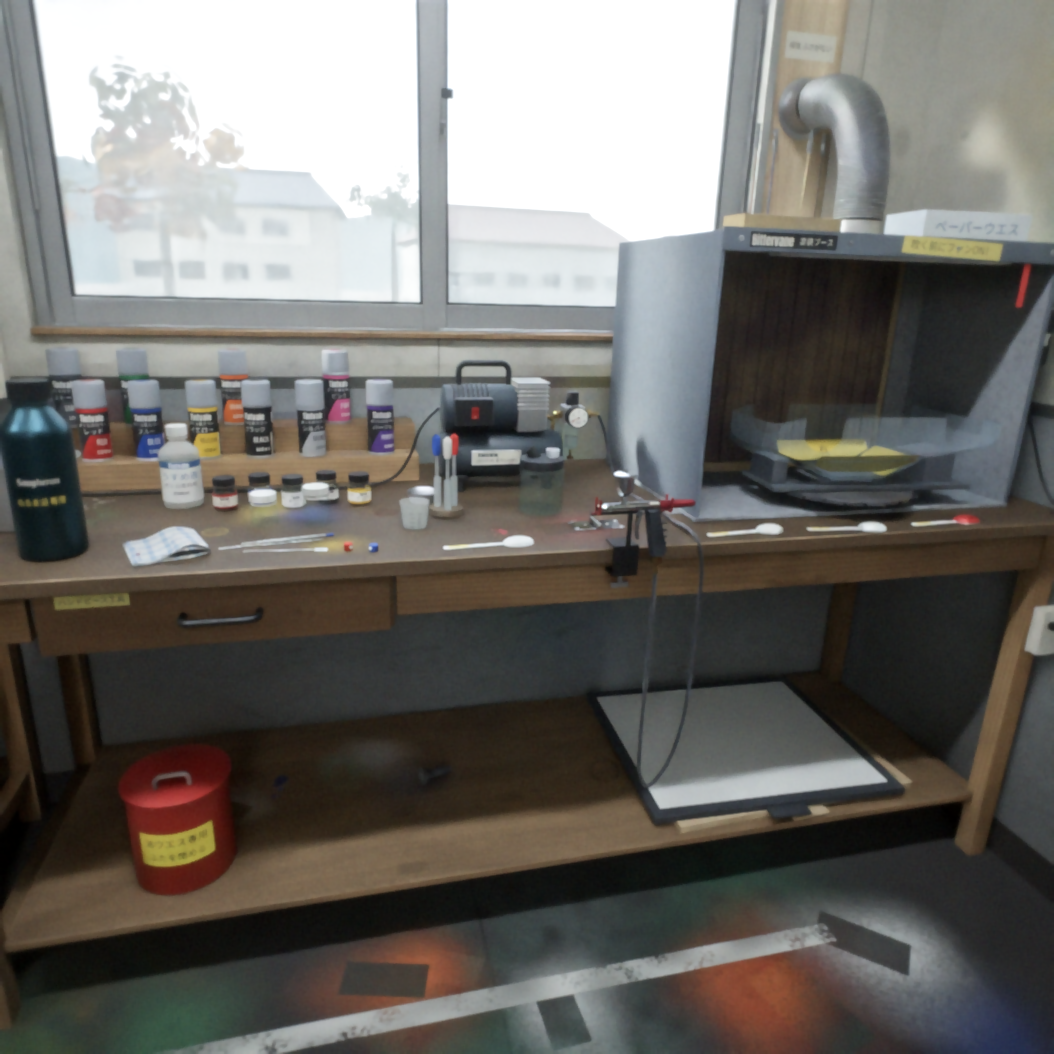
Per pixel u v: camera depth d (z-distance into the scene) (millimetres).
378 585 1094
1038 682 1470
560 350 1633
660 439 1380
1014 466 1391
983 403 1446
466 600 1136
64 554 1018
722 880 1493
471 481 1490
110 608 1013
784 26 1604
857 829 1647
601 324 1720
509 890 1454
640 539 1172
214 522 1196
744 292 1493
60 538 1010
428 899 1427
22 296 1366
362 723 1739
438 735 1701
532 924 1377
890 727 1809
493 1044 1158
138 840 1218
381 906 1408
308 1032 1167
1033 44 1418
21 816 1592
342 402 1489
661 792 1488
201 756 1294
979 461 1461
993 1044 1180
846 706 1869
